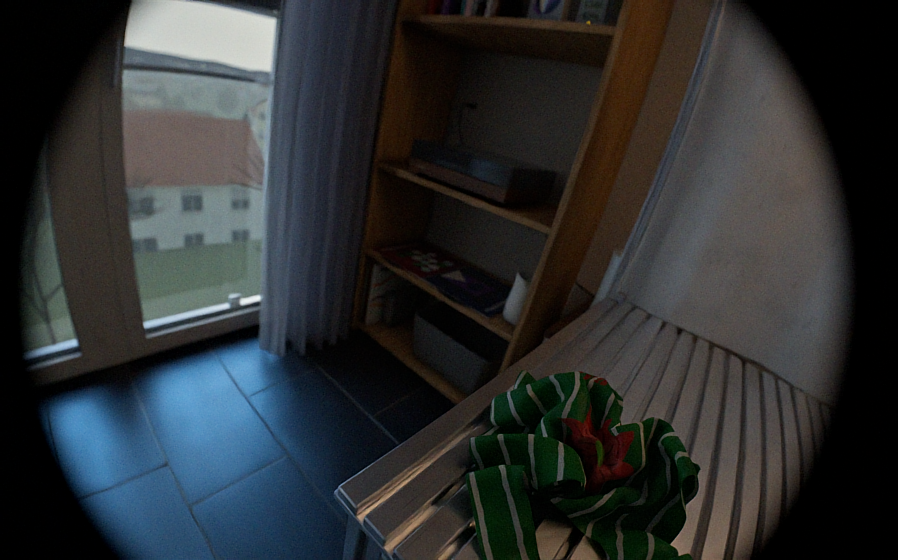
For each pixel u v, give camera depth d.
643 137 1.163
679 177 0.668
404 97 1.372
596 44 0.919
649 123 1.141
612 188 1.234
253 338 1.539
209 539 0.808
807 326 0.566
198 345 1.417
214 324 1.432
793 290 0.579
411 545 0.246
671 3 0.958
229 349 1.443
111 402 1.066
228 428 1.117
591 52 1.014
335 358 1.545
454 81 1.527
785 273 0.583
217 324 1.443
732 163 0.595
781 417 0.491
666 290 0.713
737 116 0.575
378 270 1.601
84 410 1.002
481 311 1.268
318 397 1.330
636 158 1.192
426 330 1.481
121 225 1.034
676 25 1.015
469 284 1.453
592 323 0.649
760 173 0.570
